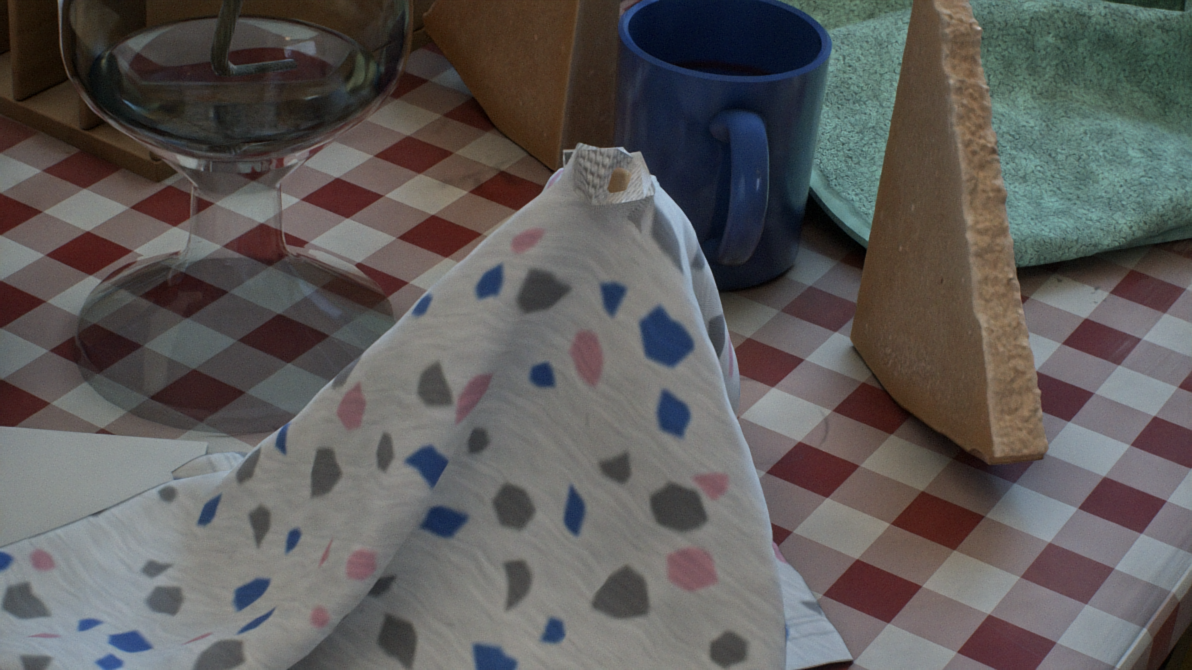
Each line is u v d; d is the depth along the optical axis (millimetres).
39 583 763
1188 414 917
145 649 734
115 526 788
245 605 742
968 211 849
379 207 1005
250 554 760
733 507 710
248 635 713
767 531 715
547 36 1020
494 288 700
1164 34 1075
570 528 723
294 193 1010
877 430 892
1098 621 803
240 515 767
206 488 799
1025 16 1059
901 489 861
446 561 734
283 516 753
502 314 701
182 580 770
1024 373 843
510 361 714
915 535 838
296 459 751
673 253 707
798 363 927
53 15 1039
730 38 990
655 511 712
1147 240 1024
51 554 771
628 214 700
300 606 712
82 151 1028
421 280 958
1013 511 854
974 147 852
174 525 794
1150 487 873
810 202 1037
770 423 891
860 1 1122
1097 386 929
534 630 722
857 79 1041
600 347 709
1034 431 842
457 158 1047
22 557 764
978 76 862
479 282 703
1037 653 787
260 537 759
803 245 1005
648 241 703
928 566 823
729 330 944
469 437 725
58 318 914
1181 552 840
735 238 915
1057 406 915
